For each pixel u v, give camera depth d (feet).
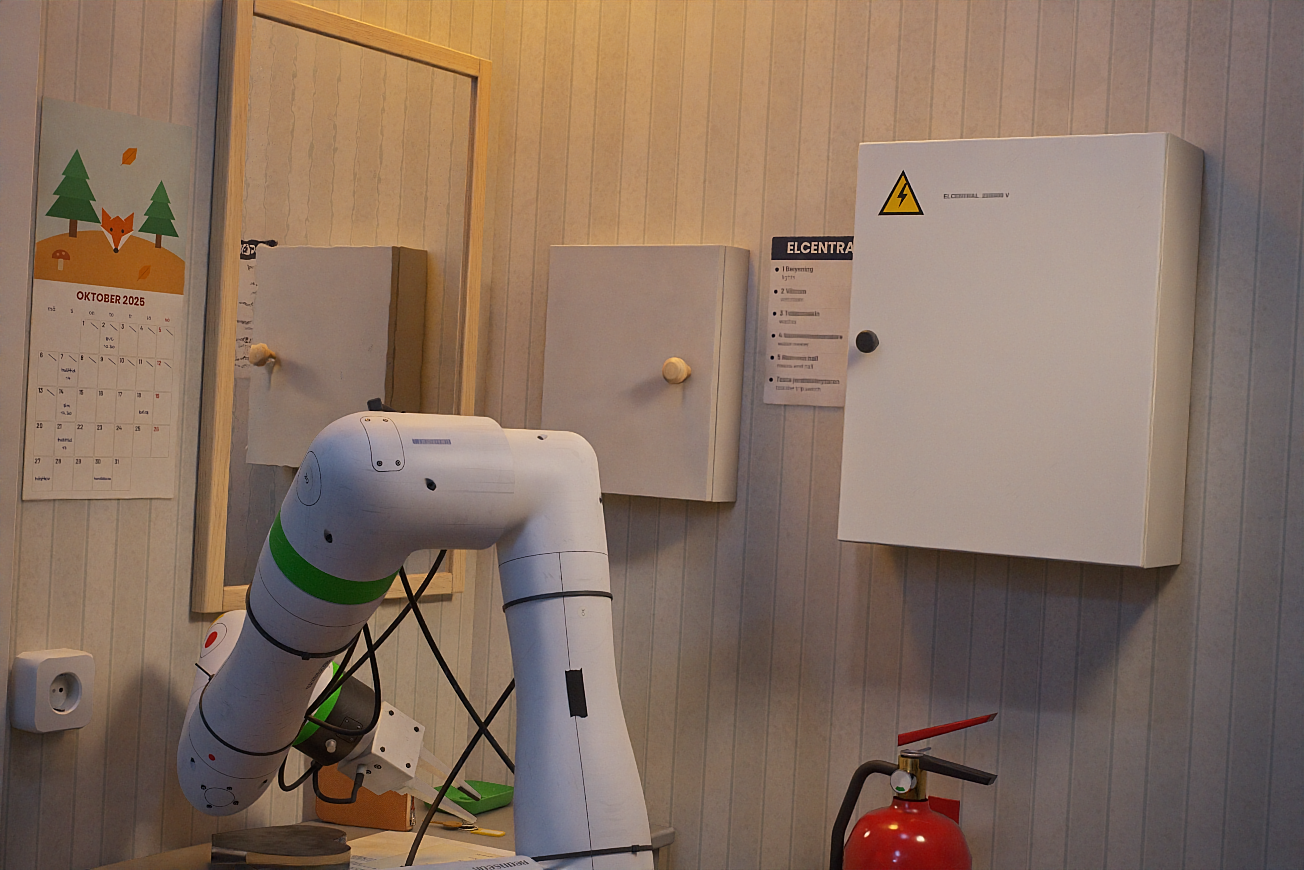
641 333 7.888
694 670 8.007
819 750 7.682
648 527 8.145
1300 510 6.682
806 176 7.767
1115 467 6.591
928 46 7.486
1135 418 6.557
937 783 7.403
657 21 8.173
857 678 7.597
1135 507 6.550
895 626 7.513
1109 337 6.612
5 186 6.316
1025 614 7.223
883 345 7.078
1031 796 7.195
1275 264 6.746
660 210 8.145
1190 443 6.896
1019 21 7.284
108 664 6.846
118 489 6.833
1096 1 7.120
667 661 8.080
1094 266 6.646
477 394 8.586
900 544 7.025
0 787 6.422
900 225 7.050
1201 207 6.892
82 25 6.601
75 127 6.588
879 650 7.548
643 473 7.868
